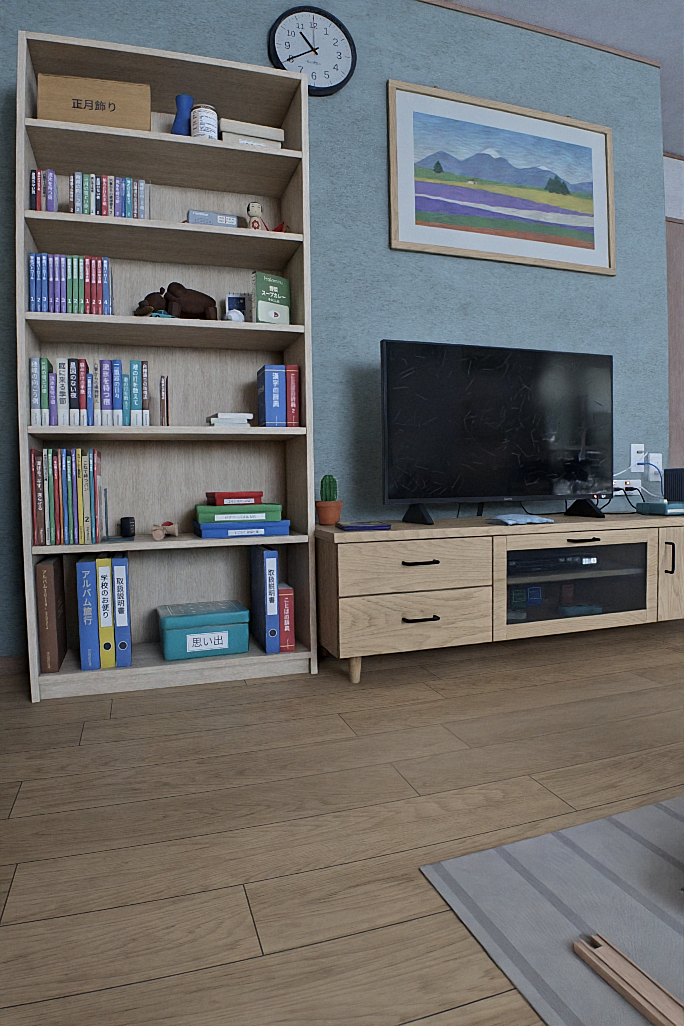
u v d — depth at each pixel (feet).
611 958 2.283
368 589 5.664
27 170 5.351
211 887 2.865
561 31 7.884
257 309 6.023
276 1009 2.152
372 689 5.689
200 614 5.957
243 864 3.049
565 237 8.014
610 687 5.571
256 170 6.169
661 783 3.758
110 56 5.439
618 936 2.452
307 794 3.762
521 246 7.813
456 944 2.467
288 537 6.060
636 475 8.570
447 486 6.683
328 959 2.400
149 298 5.937
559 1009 2.100
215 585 6.775
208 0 6.522
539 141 7.840
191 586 6.695
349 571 5.600
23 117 5.150
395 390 6.452
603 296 8.281
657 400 8.638
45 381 5.458
